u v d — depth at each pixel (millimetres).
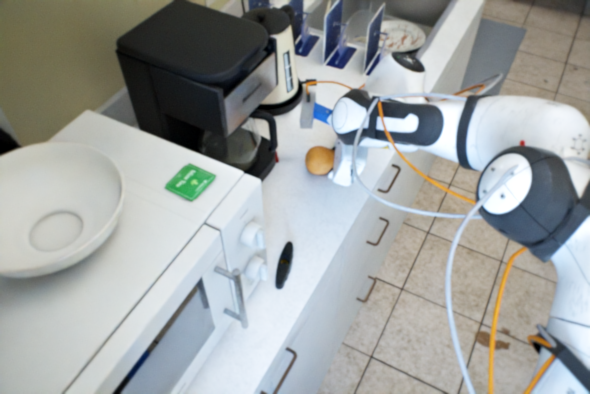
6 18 900
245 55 908
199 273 725
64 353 615
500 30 3233
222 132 944
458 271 2075
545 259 536
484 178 581
